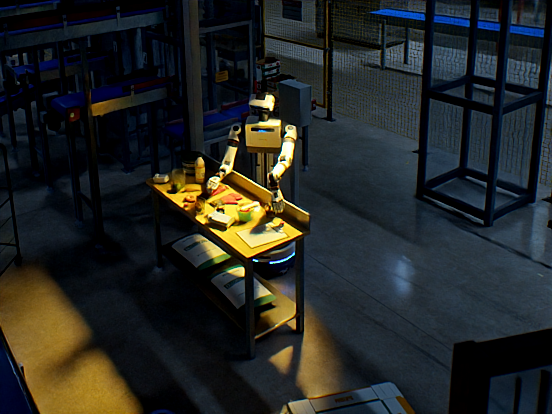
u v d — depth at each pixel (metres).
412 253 5.054
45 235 5.763
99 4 5.478
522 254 4.933
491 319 4.214
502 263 4.834
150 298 4.709
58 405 3.736
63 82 5.559
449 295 4.496
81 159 7.515
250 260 3.766
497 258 4.903
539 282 4.570
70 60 6.641
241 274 4.477
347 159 6.968
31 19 5.167
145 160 7.154
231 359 4.014
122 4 5.601
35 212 6.232
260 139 4.670
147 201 6.297
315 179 6.524
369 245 5.215
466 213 5.620
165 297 4.708
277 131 4.617
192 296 4.697
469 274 4.725
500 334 4.066
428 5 5.513
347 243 5.269
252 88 5.834
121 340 4.267
